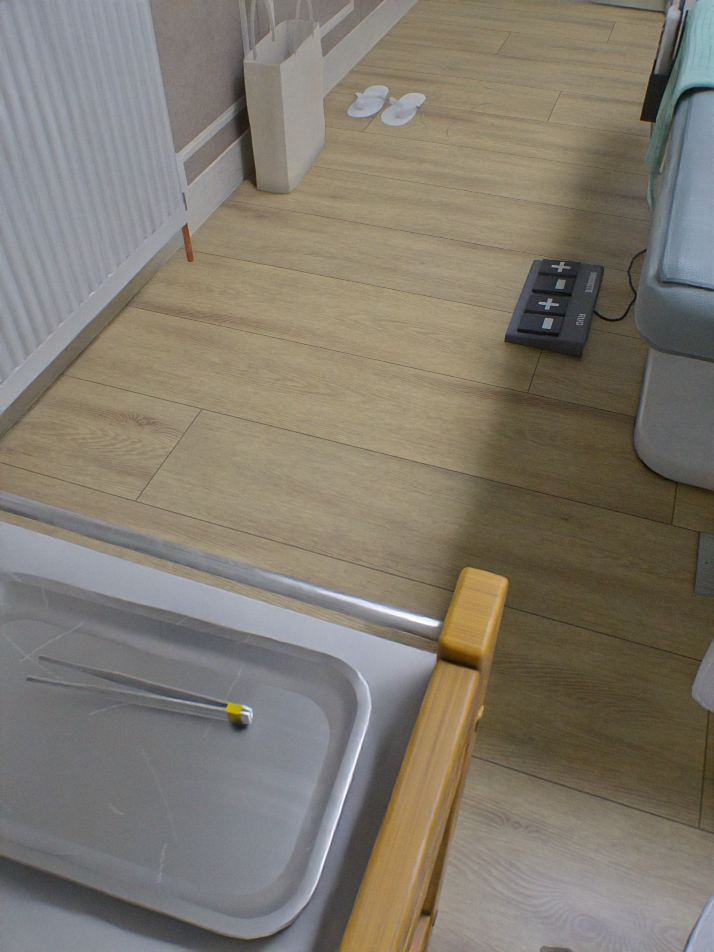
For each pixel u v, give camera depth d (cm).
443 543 132.3
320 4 236.6
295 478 142.5
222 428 151.3
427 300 178.8
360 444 148.1
